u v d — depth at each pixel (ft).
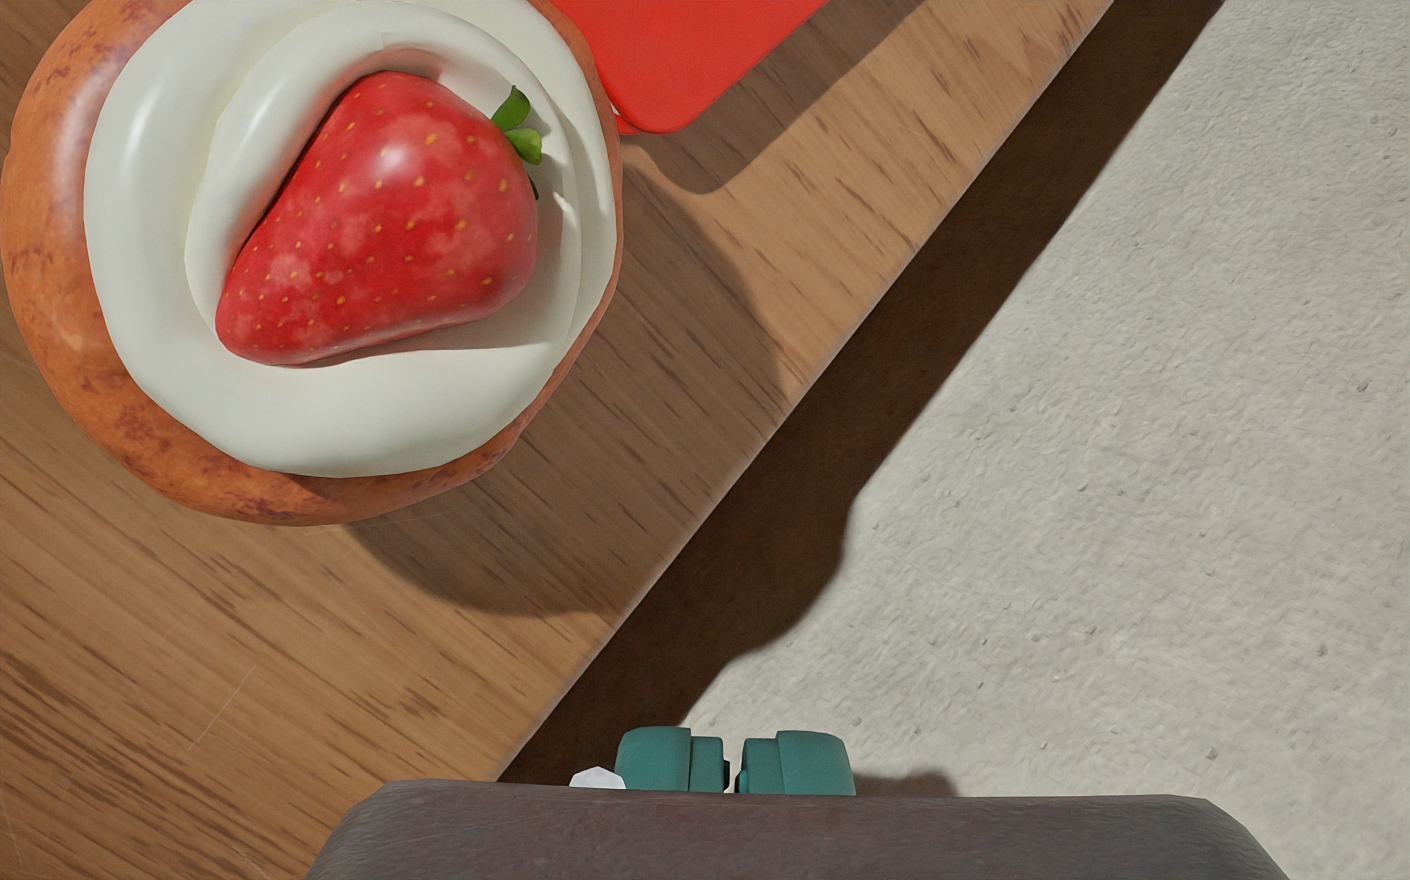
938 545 0.932
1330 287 0.835
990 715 0.802
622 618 0.748
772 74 0.713
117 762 0.605
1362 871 0.575
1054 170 1.139
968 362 1.045
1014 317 1.043
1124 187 1.057
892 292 1.181
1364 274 0.820
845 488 1.043
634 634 1.097
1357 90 0.937
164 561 0.598
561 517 0.708
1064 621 0.812
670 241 0.705
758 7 0.646
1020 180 1.164
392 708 0.680
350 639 0.659
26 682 0.572
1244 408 0.822
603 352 0.699
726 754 0.932
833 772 0.389
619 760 0.403
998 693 0.809
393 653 0.674
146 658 0.603
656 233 0.699
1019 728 0.780
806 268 0.755
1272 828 0.625
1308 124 0.952
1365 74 0.941
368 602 0.660
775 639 0.980
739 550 1.080
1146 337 0.927
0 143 0.514
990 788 0.765
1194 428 0.841
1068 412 0.932
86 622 0.583
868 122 0.755
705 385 0.738
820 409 1.135
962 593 0.886
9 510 0.552
